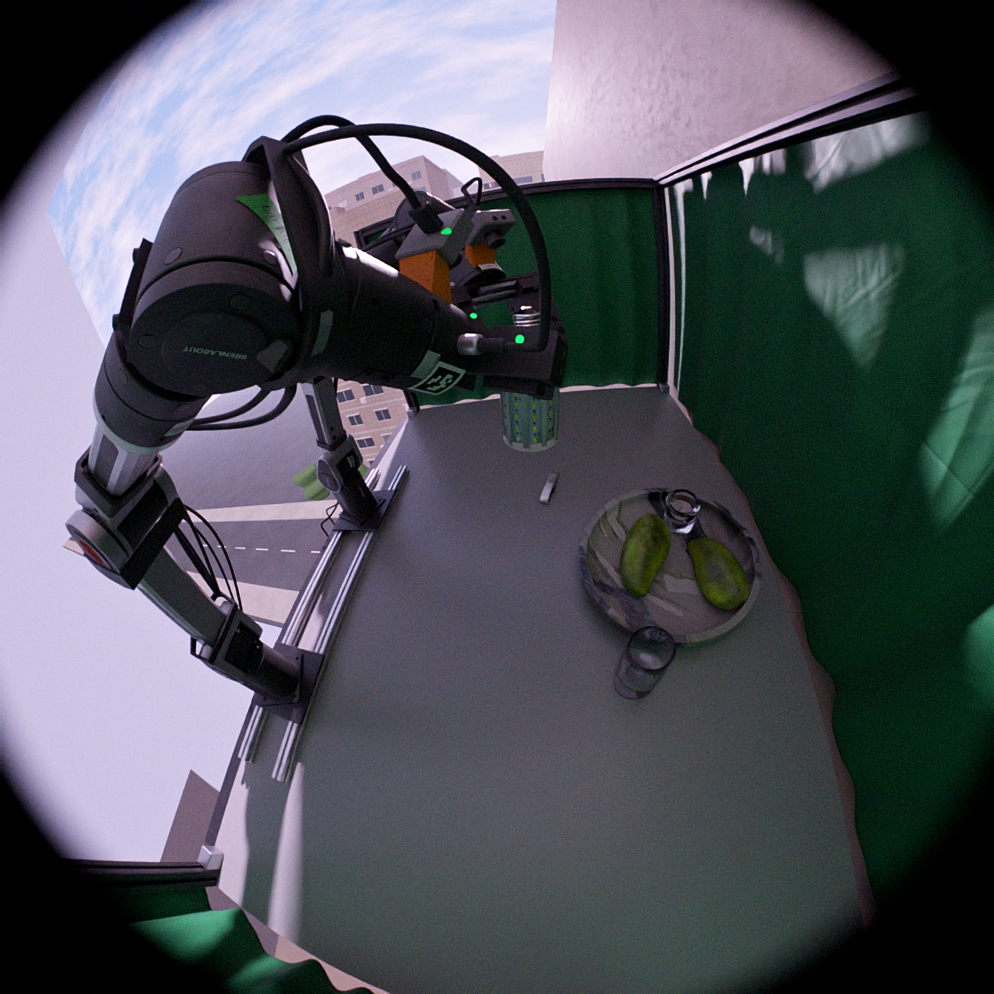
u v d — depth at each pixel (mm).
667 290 759
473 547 614
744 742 261
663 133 478
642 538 470
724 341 572
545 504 668
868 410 219
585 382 1057
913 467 165
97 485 103
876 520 223
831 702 258
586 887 177
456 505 714
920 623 143
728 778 234
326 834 238
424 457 890
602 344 943
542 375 156
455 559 599
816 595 332
